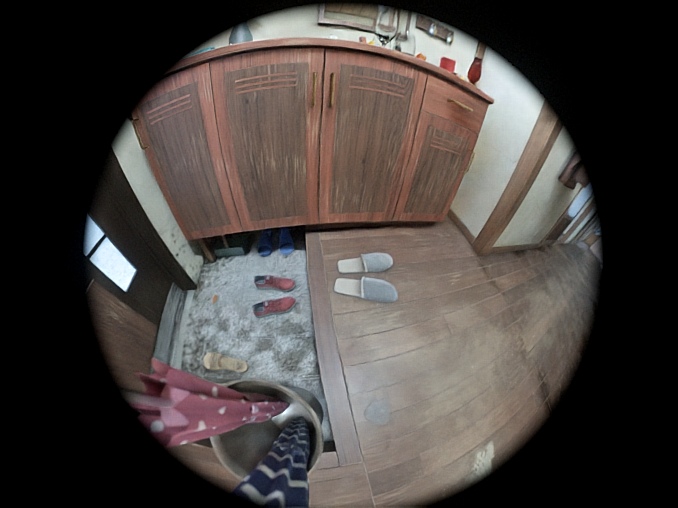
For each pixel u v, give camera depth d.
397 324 0.642
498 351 0.541
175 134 0.340
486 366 0.503
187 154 0.419
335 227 0.967
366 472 0.278
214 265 0.953
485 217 0.856
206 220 0.670
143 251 0.474
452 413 0.396
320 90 0.396
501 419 0.332
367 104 0.454
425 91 0.410
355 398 0.456
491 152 0.673
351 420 0.404
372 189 0.751
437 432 0.355
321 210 0.796
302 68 0.319
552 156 0.387
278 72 0.313
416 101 0.446
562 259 1.163
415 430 0.372
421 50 0.429
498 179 0.689
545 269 0.964
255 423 0.351
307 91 0.391
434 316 0.668
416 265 0.845
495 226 0.779
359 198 0.778
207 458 0.221
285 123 0.465
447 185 0.775
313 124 0.493
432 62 0.479
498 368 0.487
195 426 0.087
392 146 0.598
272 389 0.429
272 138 0.497
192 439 0.086
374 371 0.522
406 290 0.746
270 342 0.715
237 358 0.637
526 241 1.016
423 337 0.607
